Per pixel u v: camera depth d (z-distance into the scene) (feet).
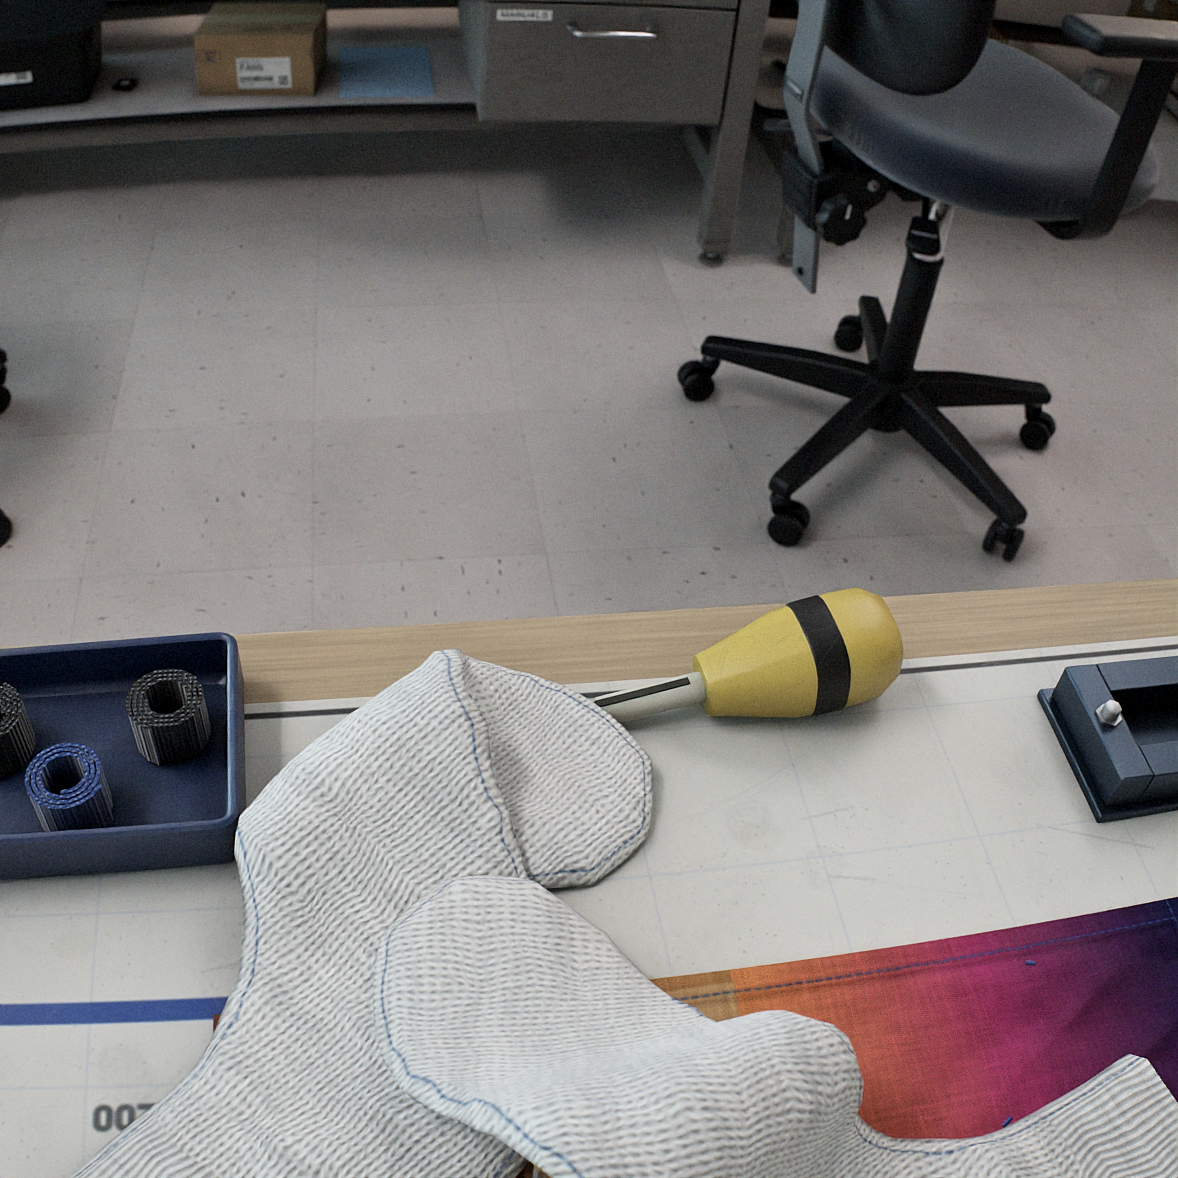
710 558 5.470
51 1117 0.882
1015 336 7.082
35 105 6.826
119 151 7.856
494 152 8.144
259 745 1.169
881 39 4.209
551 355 6.467
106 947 0.997
